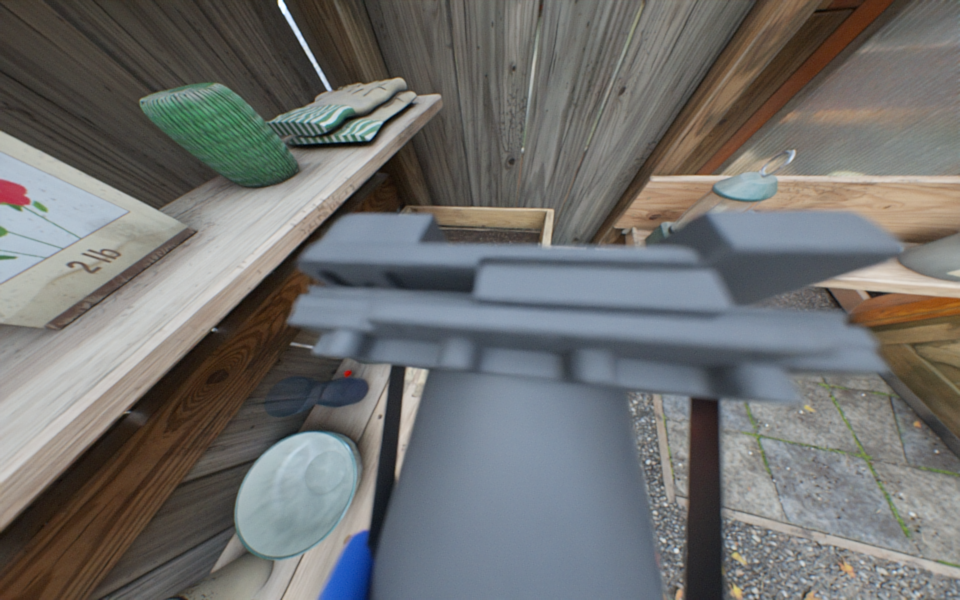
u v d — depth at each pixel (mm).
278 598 298
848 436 931
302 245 377
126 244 141
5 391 105
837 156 458
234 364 292
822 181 346
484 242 558
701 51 286
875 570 739
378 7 301
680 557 794
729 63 269
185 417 256
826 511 819
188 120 150
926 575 724
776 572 757
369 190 464
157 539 283
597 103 356
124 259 141
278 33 284
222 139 163
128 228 141
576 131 399
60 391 102
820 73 354
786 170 499
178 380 253
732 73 266
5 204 106
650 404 1076
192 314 126
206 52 231
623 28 280
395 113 271
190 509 310
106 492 213
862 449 906
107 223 134
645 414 1056
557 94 354
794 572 754
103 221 132
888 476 854
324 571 307
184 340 125
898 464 873
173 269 147
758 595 734
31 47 156
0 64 148
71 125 175
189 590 251
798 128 427
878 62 339
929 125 392
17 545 181
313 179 205
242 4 248
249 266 147
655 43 287
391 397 62
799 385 1052
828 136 430
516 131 417
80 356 113
